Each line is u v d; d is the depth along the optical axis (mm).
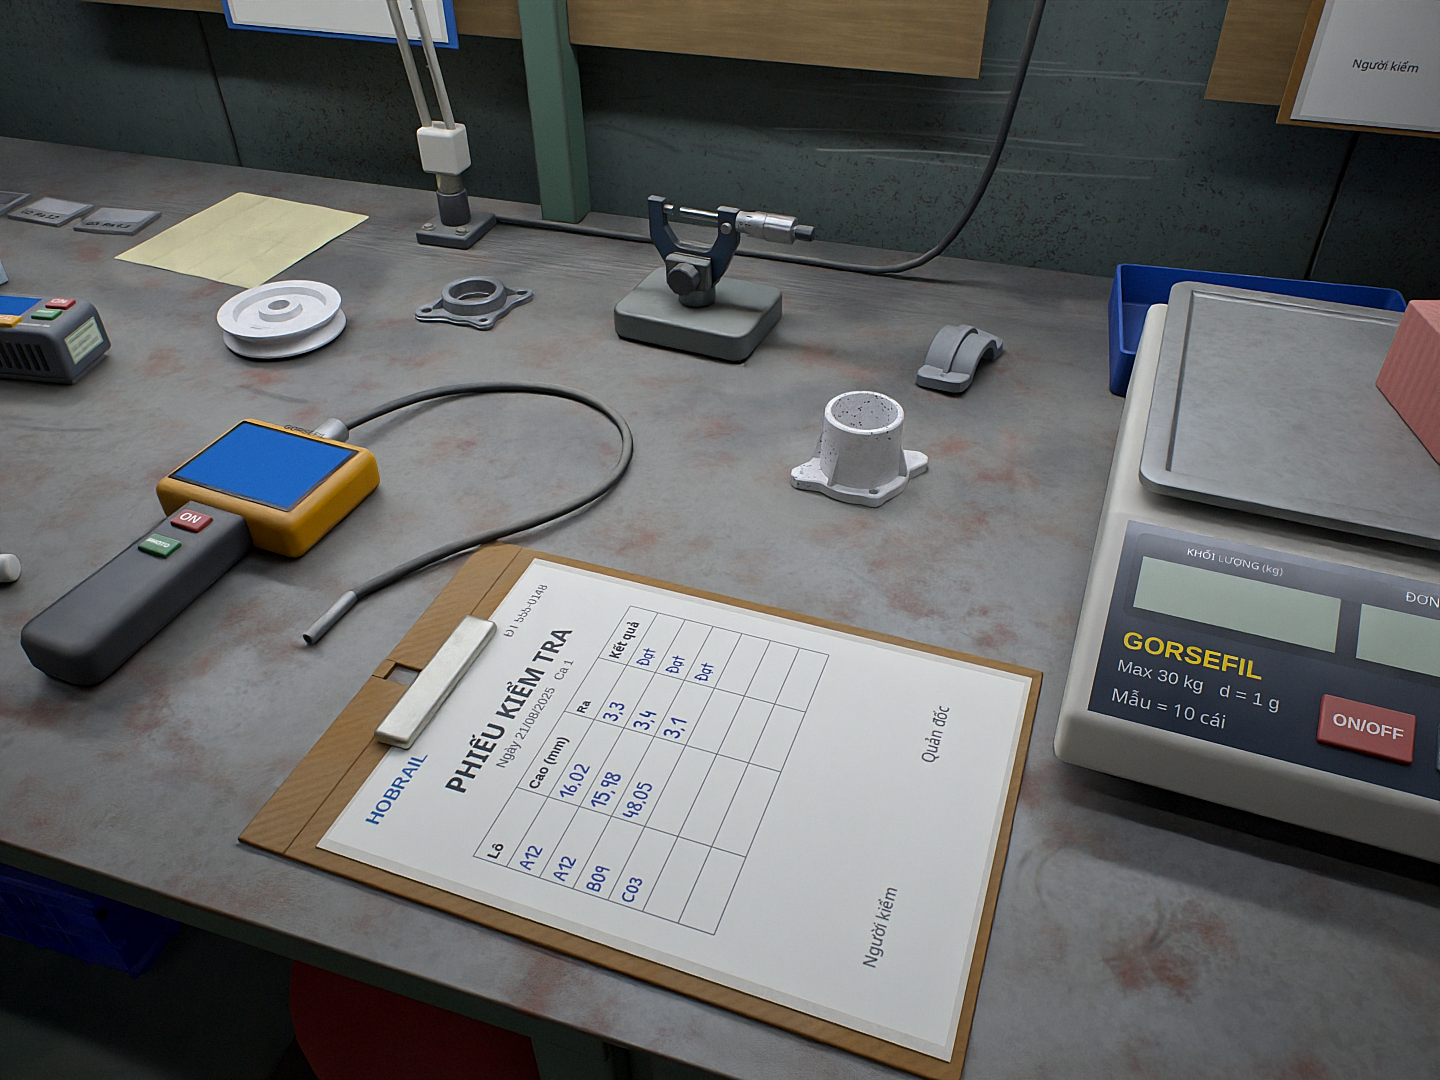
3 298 820
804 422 766
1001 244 962
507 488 712
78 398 801
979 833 502
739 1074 425
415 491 711
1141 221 914
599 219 1026
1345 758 473
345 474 678
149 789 532
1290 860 494
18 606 632
